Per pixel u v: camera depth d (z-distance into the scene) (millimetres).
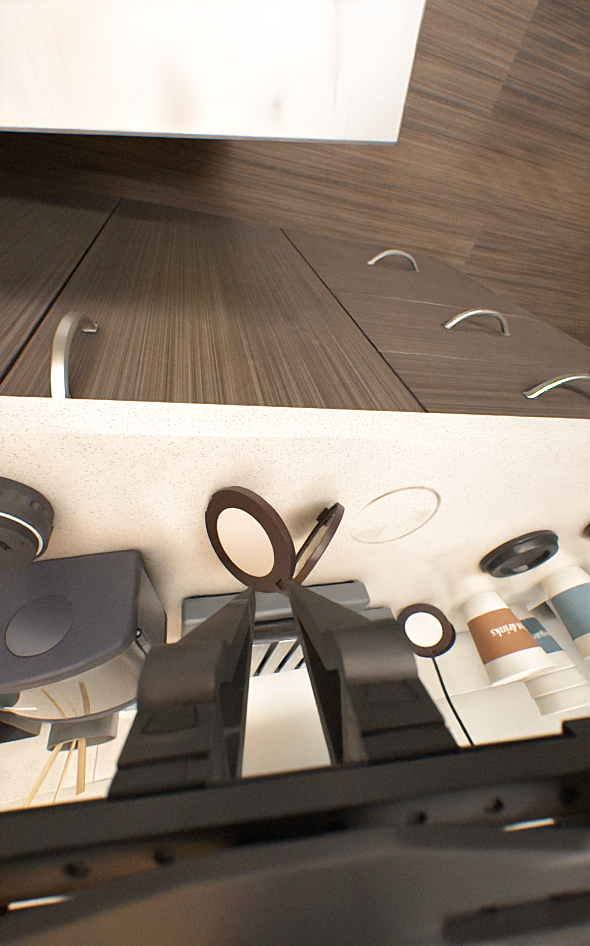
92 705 253
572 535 417
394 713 74
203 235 601
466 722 609
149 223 589
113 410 187
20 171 710
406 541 335
